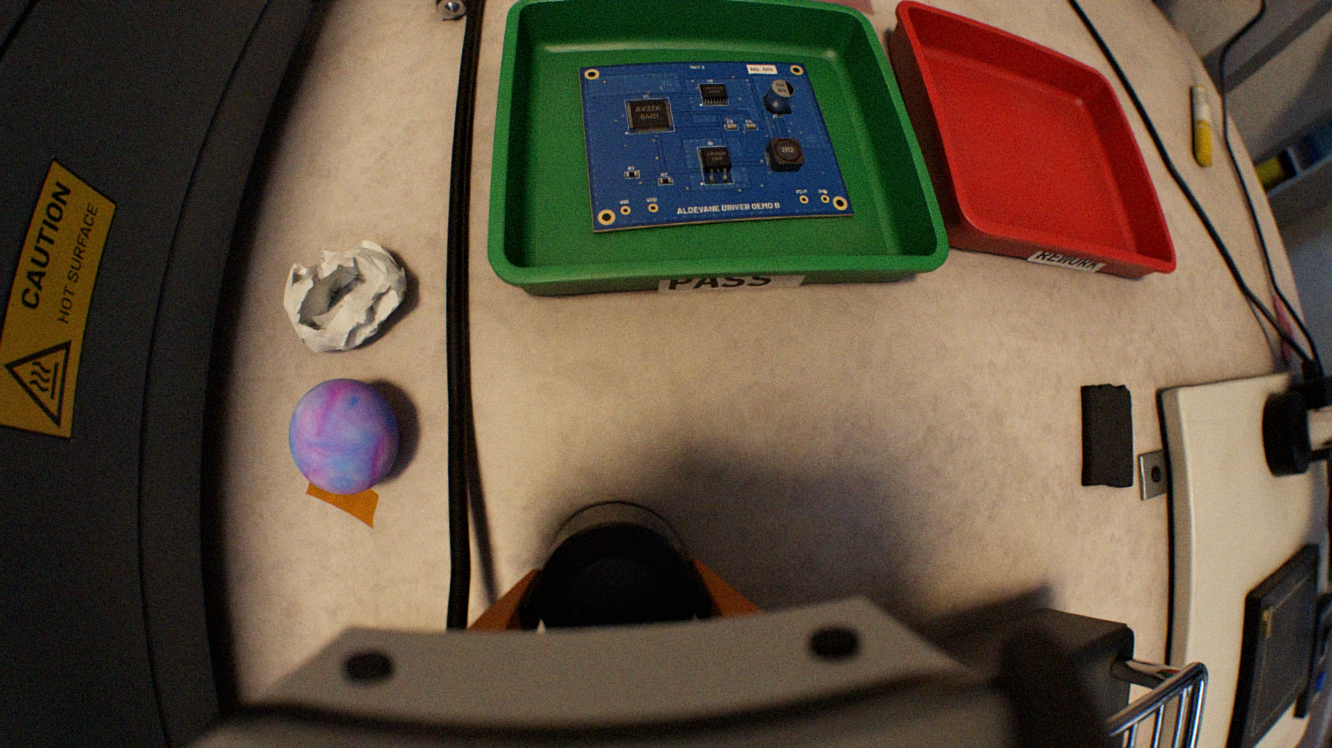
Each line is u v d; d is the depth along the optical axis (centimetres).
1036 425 18.3
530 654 5.5
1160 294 20.9
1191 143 25.1
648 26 19.6
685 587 12.1
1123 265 18.8
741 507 16.7
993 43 20.8
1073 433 18.4
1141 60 26.7
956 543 17.0
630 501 16.5
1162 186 23.1
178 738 9.3
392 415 14.7
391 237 17.8
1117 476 17.5
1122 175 20.9
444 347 17.1
